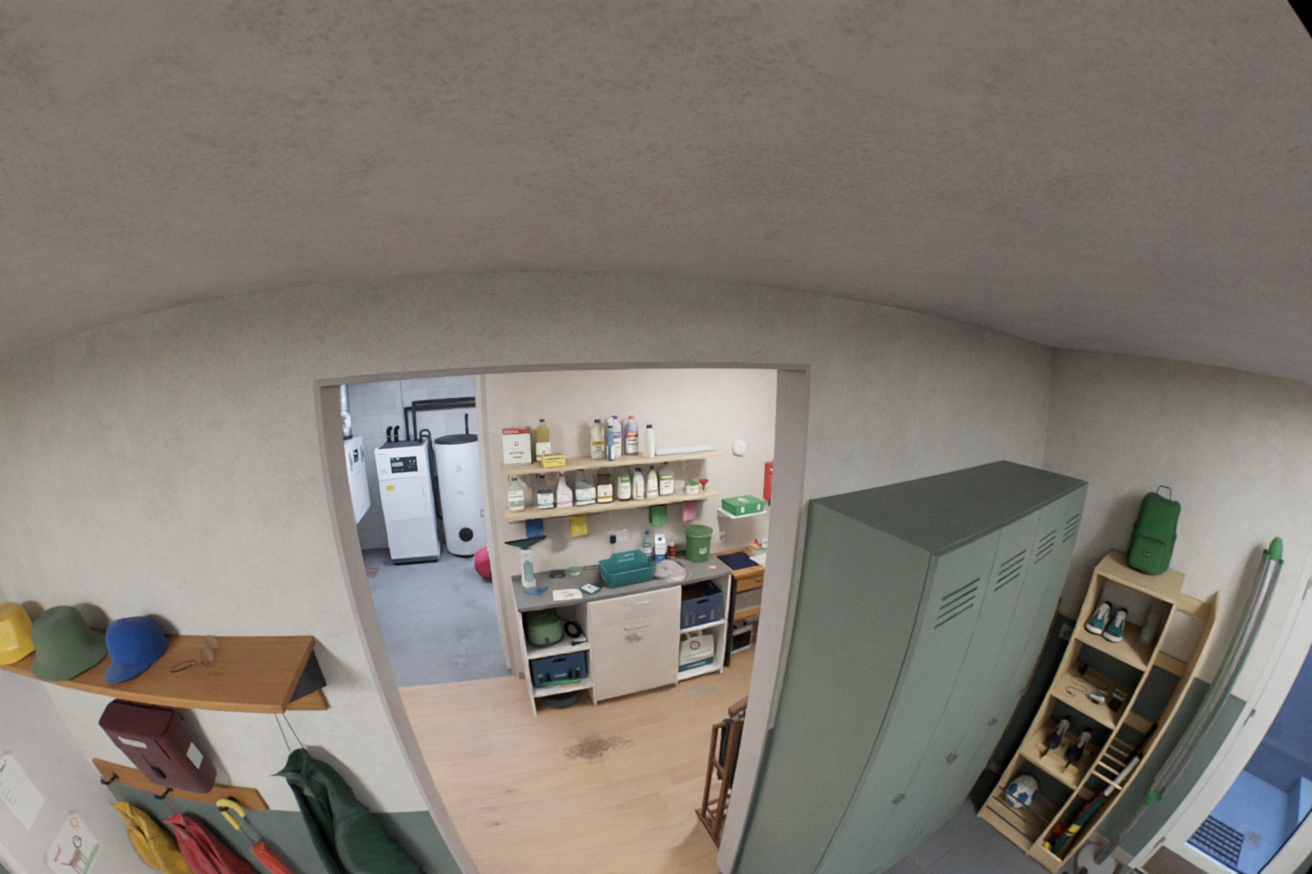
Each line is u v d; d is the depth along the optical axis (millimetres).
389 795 878
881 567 894
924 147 247
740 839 1437
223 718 686
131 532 560
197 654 589
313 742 785
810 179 351
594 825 1893
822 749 1057
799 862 1093
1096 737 1215
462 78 192
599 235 574
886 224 446
